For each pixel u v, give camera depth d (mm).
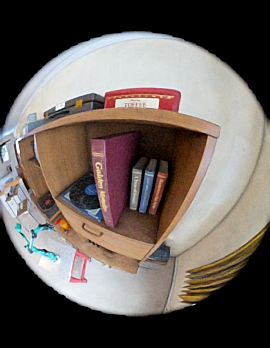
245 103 167
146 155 505
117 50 221
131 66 292
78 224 432
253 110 150
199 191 527
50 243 598
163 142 447
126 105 189
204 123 91
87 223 358
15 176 2013
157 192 339
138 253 381
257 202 227
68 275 371
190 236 772
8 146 1272
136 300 450
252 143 254
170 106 158
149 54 222
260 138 198
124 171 324
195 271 402
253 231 174
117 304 351
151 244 281
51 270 313
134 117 115
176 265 941
